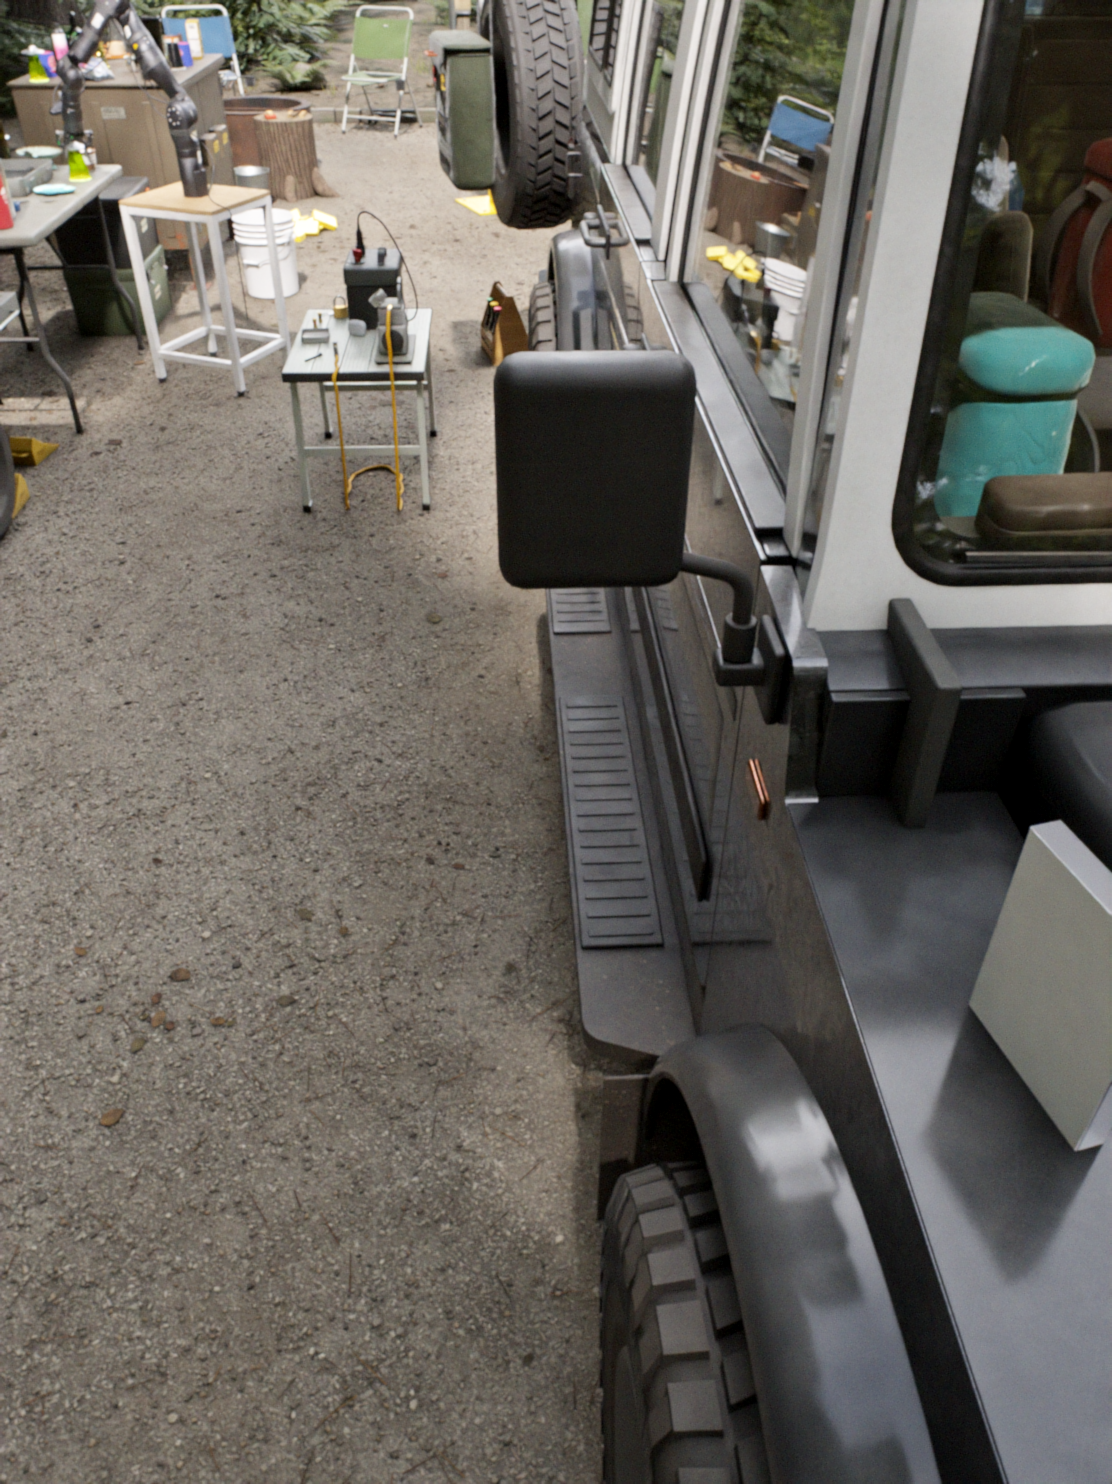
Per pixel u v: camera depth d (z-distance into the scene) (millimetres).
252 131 7796
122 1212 1822
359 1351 1652
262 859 2480
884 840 980
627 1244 1067
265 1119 1960
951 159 920
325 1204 1835
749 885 1183
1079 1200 713
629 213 2193
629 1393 1253
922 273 942
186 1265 1752
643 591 1958
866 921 903
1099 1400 619
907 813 983
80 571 3505
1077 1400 619
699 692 1442
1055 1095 750
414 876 2440
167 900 2379
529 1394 1603
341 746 2805
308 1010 2149
